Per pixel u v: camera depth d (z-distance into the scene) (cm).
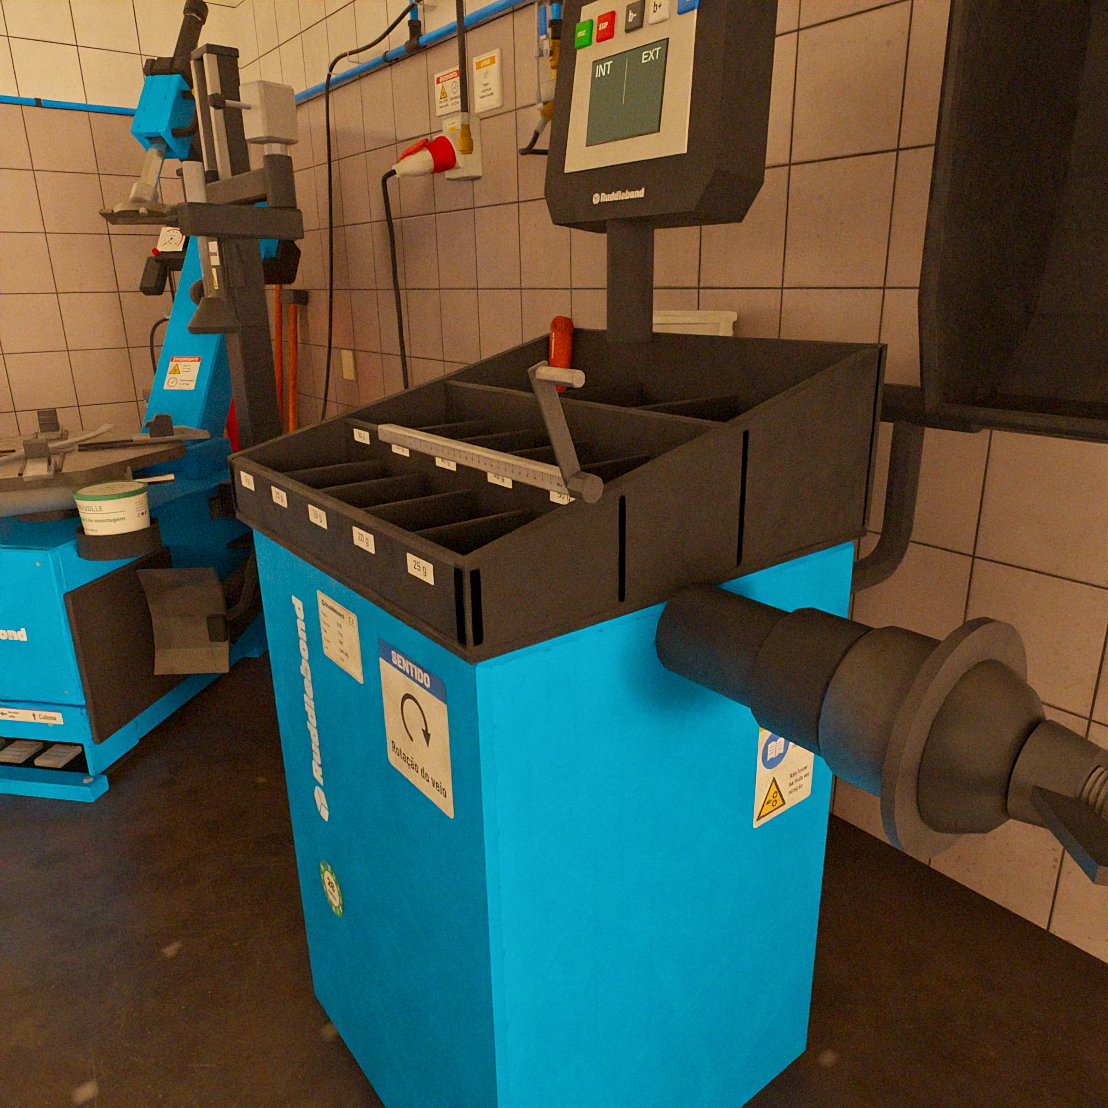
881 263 133.1
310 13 266.2
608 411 86.5
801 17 135.4
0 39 272.7
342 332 294.7
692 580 73.9
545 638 64.7
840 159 135.0
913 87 123.7
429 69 220.6
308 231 300.2
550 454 87.3
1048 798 48.8
